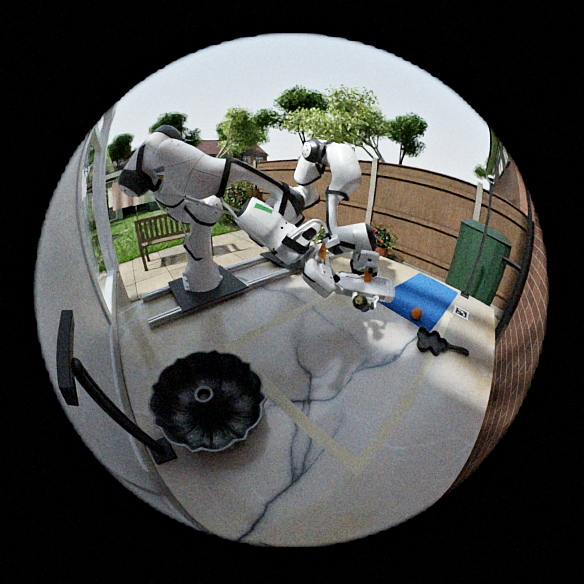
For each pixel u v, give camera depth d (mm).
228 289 846
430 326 715
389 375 534
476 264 837
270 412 441
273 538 147
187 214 662
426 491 202
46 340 139
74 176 331
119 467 160
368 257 641
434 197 2466
